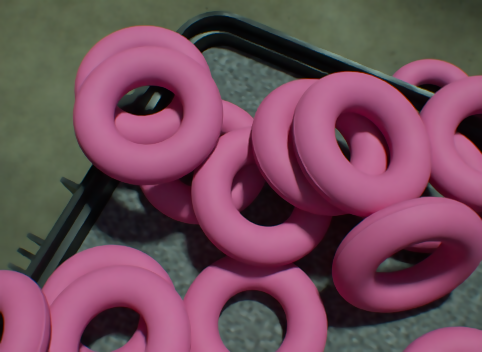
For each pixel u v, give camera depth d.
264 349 0.315
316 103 0.281
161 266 0.319
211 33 0.370
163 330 0.274
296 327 0.300
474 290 0.321
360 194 0.273
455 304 0.319
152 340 0.274
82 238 0.337
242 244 0.293
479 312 0.317
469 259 0.286
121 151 0.290
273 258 0.297
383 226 0.266
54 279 0.312
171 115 0.319
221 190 0.299
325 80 0.291
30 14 0.549
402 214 0.265
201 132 0.295
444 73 0.491
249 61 0.375
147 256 0.317
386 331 0.316
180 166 0.292
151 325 0.278
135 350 0.296
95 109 0.297
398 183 0.282
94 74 0.304
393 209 0.268
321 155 0.272
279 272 0.308
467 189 0.300
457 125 0.318
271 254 0.296
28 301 0.275
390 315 0.318
